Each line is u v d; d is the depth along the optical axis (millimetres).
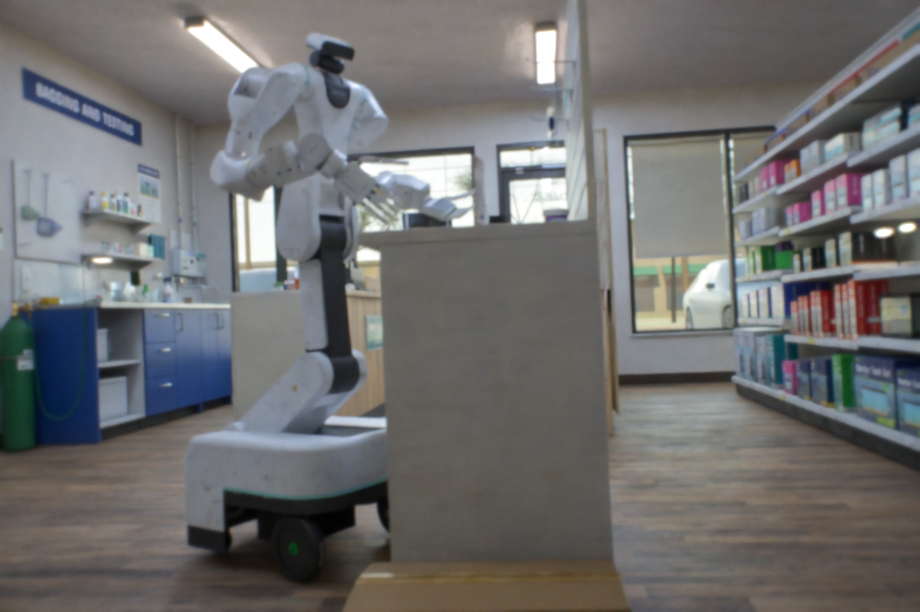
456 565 1452
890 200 3397
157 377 5518
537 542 1551
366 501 2165
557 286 1554
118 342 5387
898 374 3187
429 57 5920
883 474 3040
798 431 4133
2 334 4597
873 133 3549
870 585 1870
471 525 1567
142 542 2520
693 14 5276
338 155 1875
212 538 2238
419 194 2372
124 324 5384
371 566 1469
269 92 2069
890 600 1772
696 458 3518
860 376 3582
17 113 5002
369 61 5953
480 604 1255
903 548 2147
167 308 5709
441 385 1579
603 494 1537
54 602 1993
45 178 5187
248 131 2088
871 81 3414
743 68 6532
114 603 1967
